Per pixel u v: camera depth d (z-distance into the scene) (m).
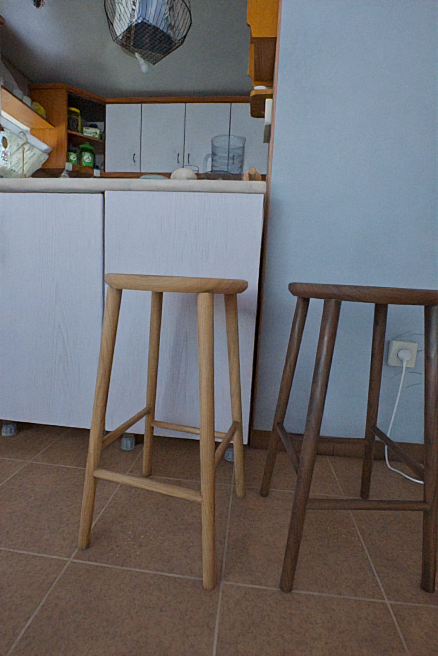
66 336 1.056
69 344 1.059
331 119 1.035
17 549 0.718
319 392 0.620
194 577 0.677
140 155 2.964
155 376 0.931
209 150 2.888
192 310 1.002
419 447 1.158
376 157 1.038
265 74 1.290
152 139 2.924
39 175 2.960
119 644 0.540
